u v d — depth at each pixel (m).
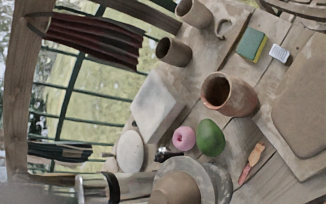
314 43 0.287
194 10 0.485
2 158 3.395
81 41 0.517
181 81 0.606
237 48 0.441
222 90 0.441
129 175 0.502
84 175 0.434
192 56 0.584
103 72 3.578
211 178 0.343
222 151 0.455
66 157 0.788
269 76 0.383
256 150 0.361
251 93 0.376
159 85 0.637
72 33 0.491
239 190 0.386
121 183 0.460
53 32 0.463
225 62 0.495
